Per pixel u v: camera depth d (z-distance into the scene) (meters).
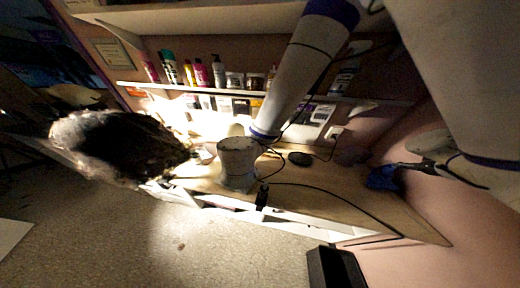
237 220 1.031
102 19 0.472
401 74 0.495
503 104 0.120
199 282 0.691
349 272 0.653
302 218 0.745
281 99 0.340
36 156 1.390
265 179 0.572
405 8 0.126
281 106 0.357
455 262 0.347
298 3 0.318
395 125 0.632
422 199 0.453
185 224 0.976
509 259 0.277
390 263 0.501
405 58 0.461
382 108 0.596
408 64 0.470
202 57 0.613
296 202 0.462
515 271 0.268
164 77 0.737
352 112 0.616
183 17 0.420
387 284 0.493
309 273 0.736
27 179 1.296
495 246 0.297
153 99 0.878
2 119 1.250
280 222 0.967
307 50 0.248
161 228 0.938
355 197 0.504
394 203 0.487
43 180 1.297
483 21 0.101
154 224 0.961
